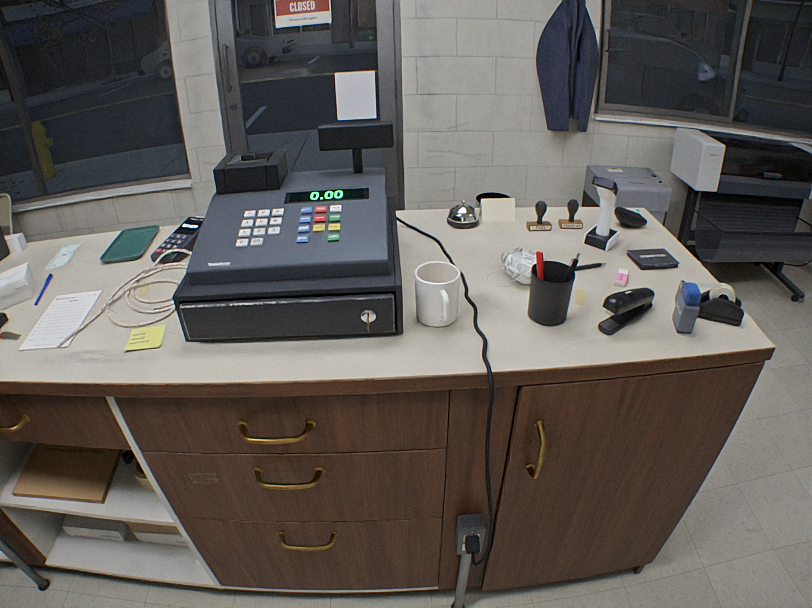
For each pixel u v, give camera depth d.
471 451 0.966
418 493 1.033
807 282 2.825
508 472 0.981
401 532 1.119
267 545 1.143
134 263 1.187
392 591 1.402
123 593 1.331
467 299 0.998
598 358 0.845
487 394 0.882
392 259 0.935
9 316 1.000
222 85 2.409
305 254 0.889
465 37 2.338
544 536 1.139
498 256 1.155
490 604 1.350
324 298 0.859
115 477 1.229
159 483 1.002
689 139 2.333
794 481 1.577
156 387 0.819
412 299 1.014
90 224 2.781
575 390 0.863
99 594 1.316
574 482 1.018
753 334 0.878
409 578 1.258
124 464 1.270
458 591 1.255
